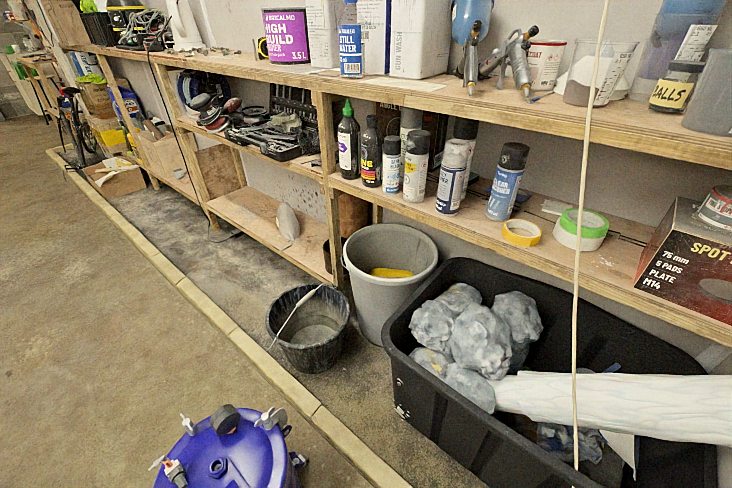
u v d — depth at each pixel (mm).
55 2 2051
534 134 911
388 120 1117
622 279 664
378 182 1008
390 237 1427
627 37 694
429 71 877
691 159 489
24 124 4555
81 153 2801
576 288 624
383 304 1207
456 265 1226
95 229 2261
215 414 754
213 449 756
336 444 1088
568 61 782
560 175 916
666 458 781
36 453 1094
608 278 667
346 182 1051
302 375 1314
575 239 736
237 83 1745
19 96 4867
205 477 708
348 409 1199
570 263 708
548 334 1134
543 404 766
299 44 1071
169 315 1610
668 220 620
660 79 565
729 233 539
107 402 1246
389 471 1013
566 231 748
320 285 1264
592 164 852
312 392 1254
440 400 903
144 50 1693
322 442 1129
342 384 1281
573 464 961
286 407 1231
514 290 1150
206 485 696
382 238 1429
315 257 1579
